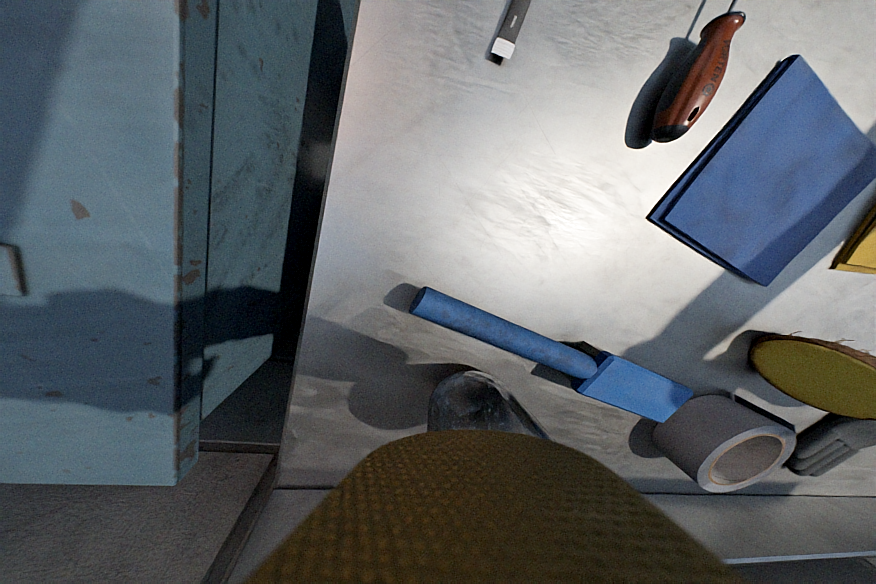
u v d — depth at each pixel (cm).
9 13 8.5
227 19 12.4
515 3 13.0
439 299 15.4
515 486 7.4
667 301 21.6
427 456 9.6
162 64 9.5
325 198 15.5
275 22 15.6
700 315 22.6
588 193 17.5
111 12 8.8
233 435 30.5
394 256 17.2
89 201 10.6
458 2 13.1
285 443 21.3
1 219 10.4
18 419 13.3
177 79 9.7
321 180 30.2
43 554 18.2
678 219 18.3
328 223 15.9
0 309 11.5
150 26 9.1
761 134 17.0
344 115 14.1
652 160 17.3
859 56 16.8
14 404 13.0
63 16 8.7
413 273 17.8
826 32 16.0
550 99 15.2
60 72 9.2
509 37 13.5
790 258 21.0
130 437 14.6
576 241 18.6
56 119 9.6
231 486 25.0
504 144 15.7
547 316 20.5
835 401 21.2
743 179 17.9
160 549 19.7
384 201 15.9
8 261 10.7
